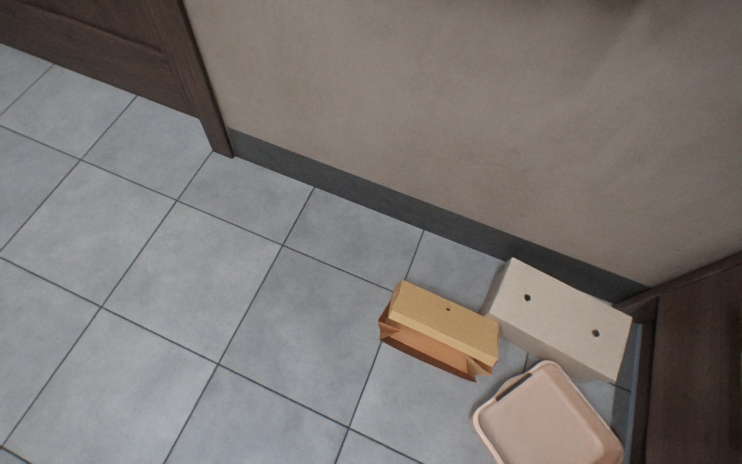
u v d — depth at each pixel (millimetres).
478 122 646
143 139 1113
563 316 813
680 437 612
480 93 599
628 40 457
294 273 950
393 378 851
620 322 810
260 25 665
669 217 648
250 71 773
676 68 460
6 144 1097
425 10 526
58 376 840
